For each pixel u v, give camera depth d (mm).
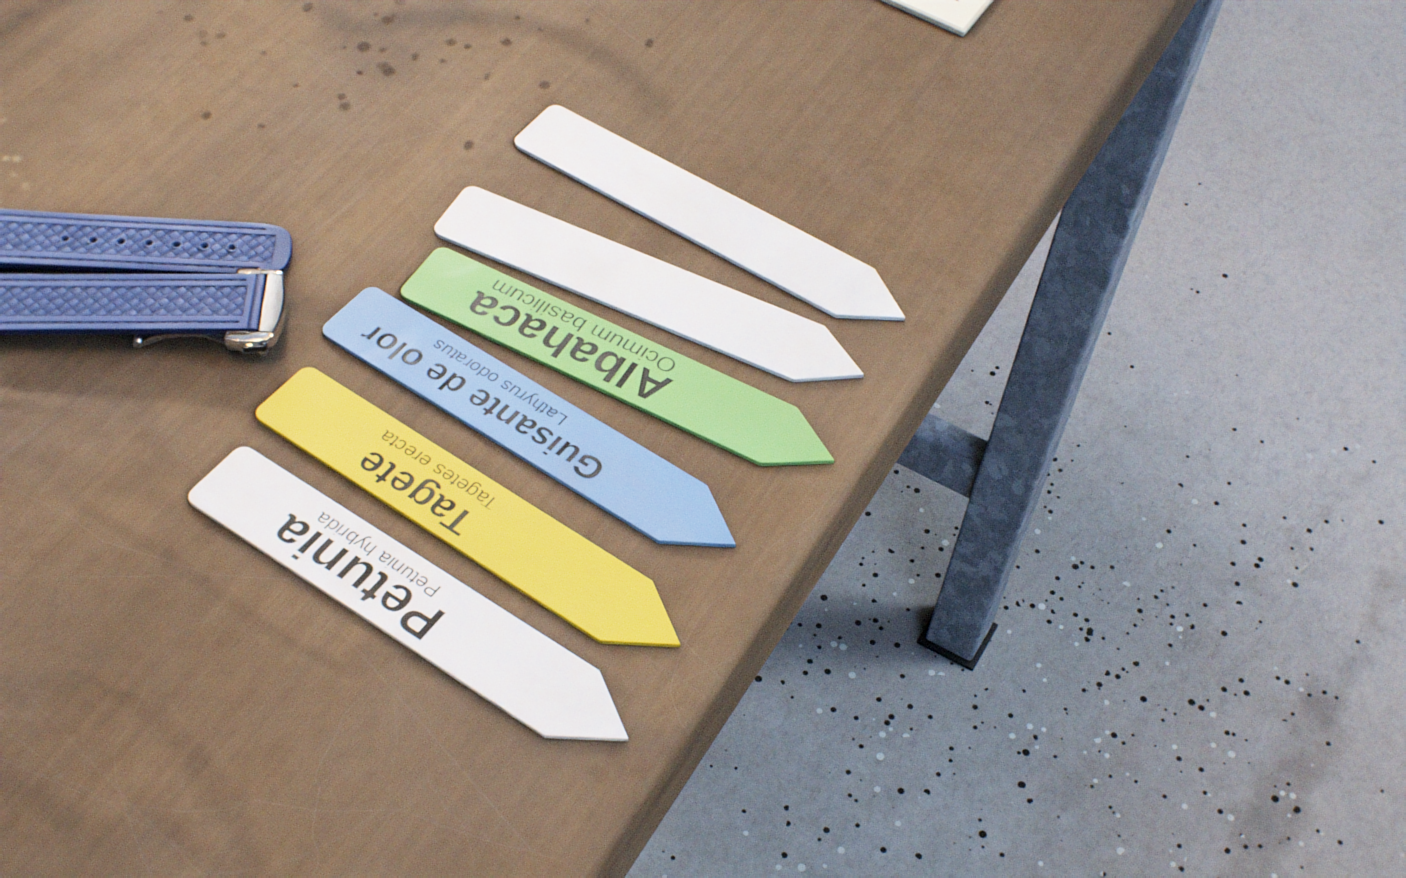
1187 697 1402
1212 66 1848
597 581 419
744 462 444
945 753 1358
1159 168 1020
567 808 386
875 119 520
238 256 469
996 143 518
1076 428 1553
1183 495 1518
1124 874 1310
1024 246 512
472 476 434
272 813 381
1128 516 1501
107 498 425
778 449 445
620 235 487
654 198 493
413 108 510
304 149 498
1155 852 1322
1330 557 1491
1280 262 1688
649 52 531
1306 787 1362
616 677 406
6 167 486
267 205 484
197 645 403
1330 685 1417
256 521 422
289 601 412
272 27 526
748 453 444
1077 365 1118
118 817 378
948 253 491
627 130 511
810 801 1327
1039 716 1383
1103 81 537
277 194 487
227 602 411
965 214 500
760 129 515
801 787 1333
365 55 522
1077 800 1343
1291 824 1343
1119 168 994
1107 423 1559
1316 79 1847
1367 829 1345
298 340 457
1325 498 1527
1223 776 1363
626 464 439
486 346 460
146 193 484
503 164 499
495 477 436
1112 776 1356
